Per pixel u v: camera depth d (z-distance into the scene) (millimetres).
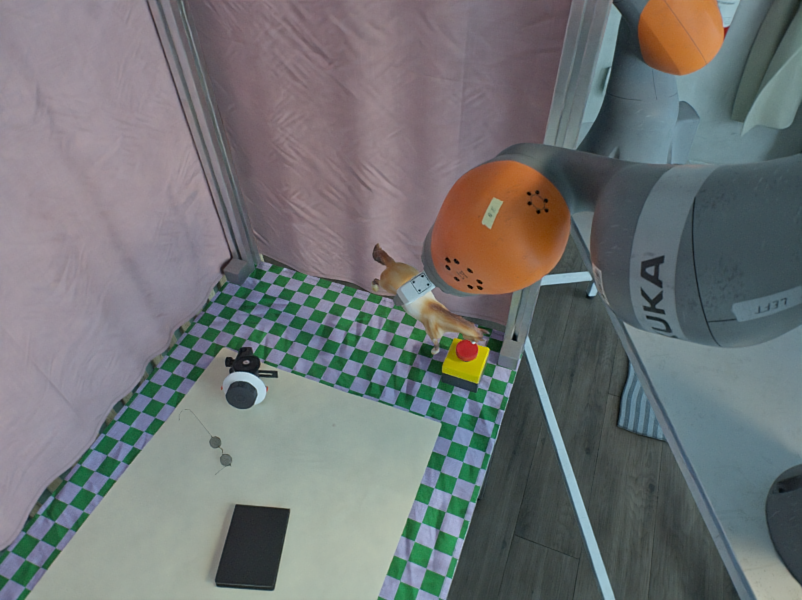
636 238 406
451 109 812
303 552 841
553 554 1532
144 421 990
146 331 1031
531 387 1883
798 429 946
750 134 2399
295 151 984
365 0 746
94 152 820
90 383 941
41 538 859
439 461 935
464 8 706
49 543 854
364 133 899
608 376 1909
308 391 1026
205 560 835
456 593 1470
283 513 868
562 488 1653
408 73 805
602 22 613
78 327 876
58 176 771
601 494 1640
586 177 537
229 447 955
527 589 1475
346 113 887
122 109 839
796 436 938
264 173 1057
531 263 507
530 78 744
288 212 1100
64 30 716
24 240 747
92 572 825
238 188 1091
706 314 385
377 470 925
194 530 864
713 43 1082
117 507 888
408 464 932
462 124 826
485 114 806
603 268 432
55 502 895
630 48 1200
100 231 862
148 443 961
